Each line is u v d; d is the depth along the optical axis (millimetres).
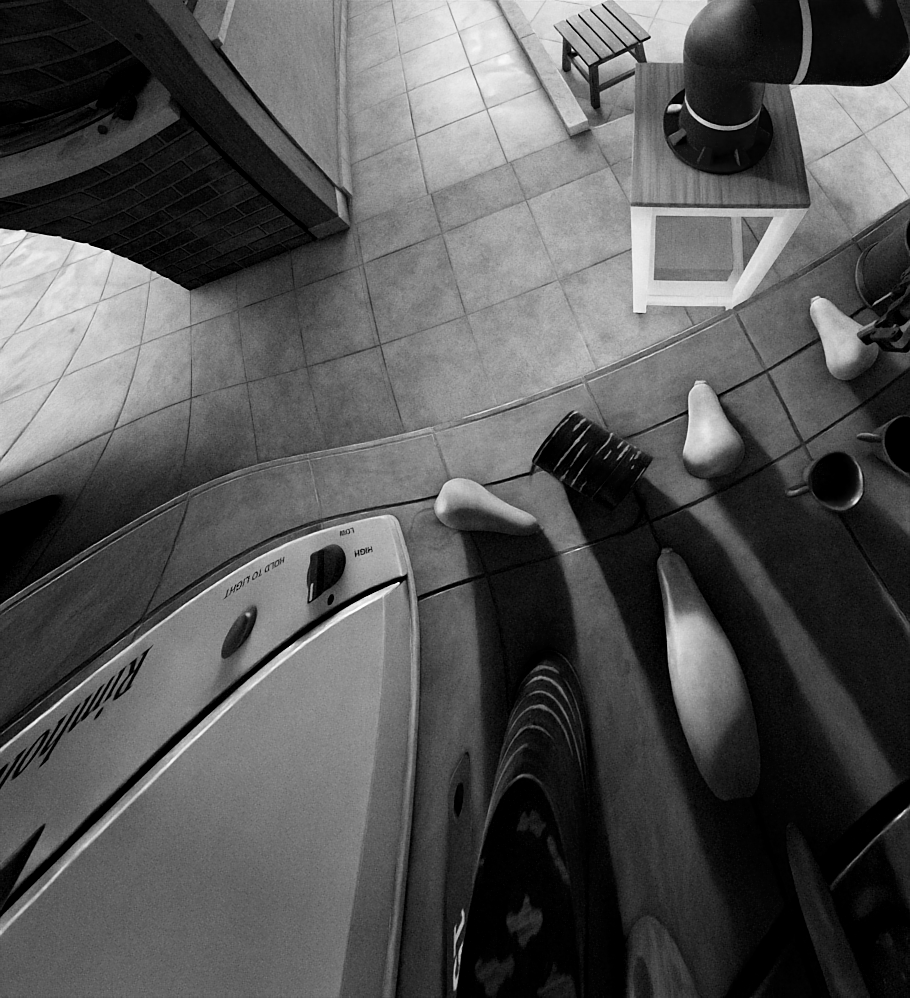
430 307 1541
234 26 1262
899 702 334
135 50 878
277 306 1597
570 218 1661
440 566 414
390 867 324
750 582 370
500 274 1579
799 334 525
